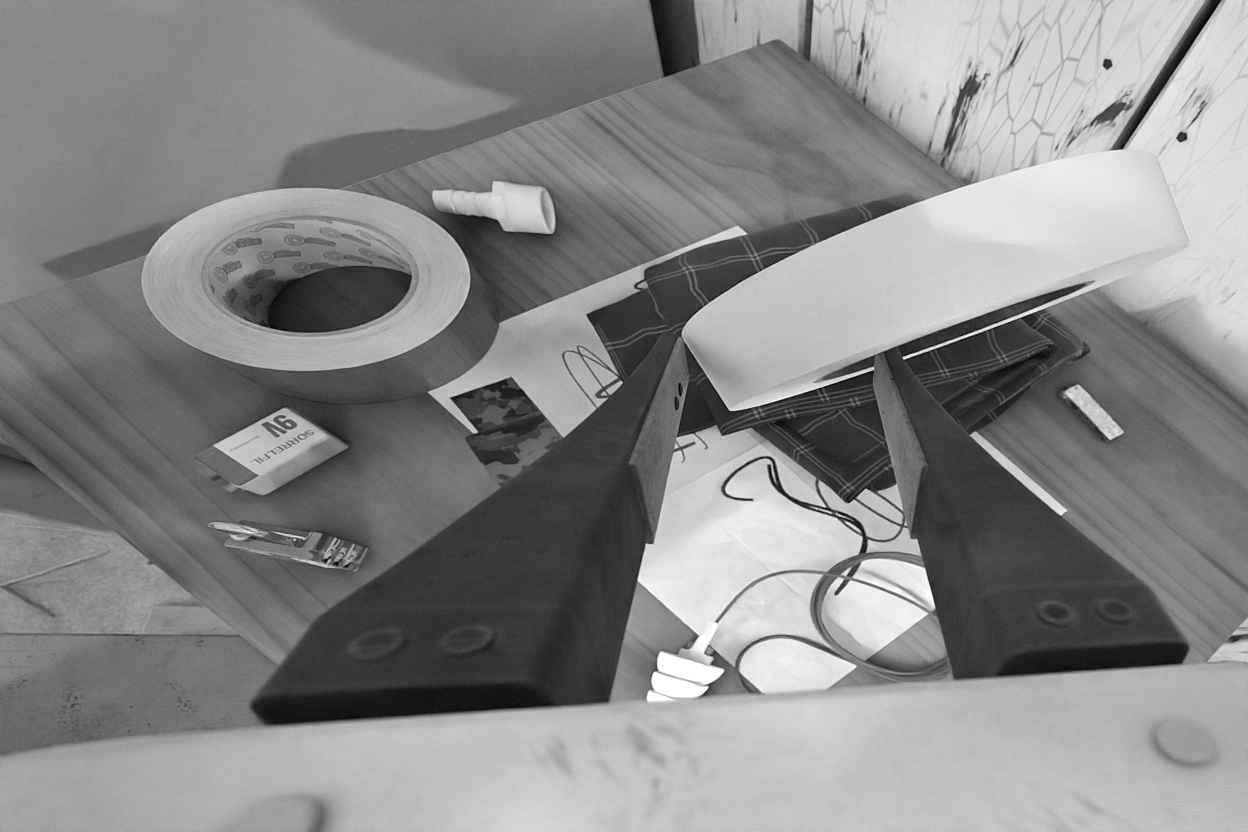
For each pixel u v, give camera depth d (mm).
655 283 376
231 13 352
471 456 343
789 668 346
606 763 55
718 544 357
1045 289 142
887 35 438
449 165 392
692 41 565
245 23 359
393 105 441
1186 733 63
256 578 304
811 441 375
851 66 477
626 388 127
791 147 455
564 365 369
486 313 351
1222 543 433
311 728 55
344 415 335
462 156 395
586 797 52
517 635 70
